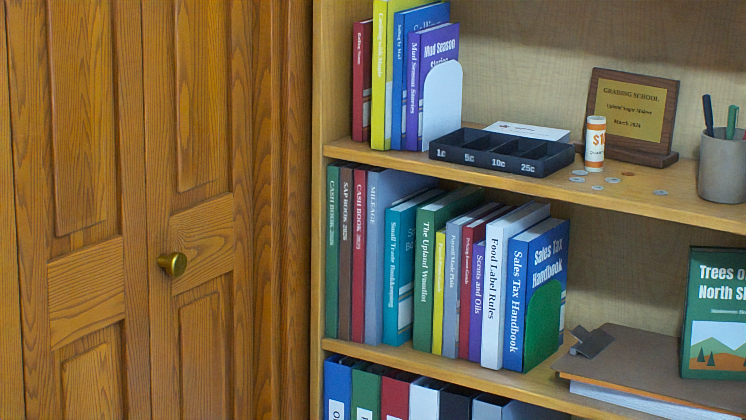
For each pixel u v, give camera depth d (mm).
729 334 2393
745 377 2411
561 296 2612
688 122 2513
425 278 2574
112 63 2233
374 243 2580
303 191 2595
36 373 2194
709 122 2300
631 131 2505
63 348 2250
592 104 2541
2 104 2047
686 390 2375
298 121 2546
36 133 2111
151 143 2321
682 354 2408
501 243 2476
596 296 2678
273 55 2485
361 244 2590
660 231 2585
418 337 2610
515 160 2406
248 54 2487
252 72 2508
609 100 2522
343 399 2673
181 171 2400
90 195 2232
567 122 2627
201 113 2417
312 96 2542
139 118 2287
